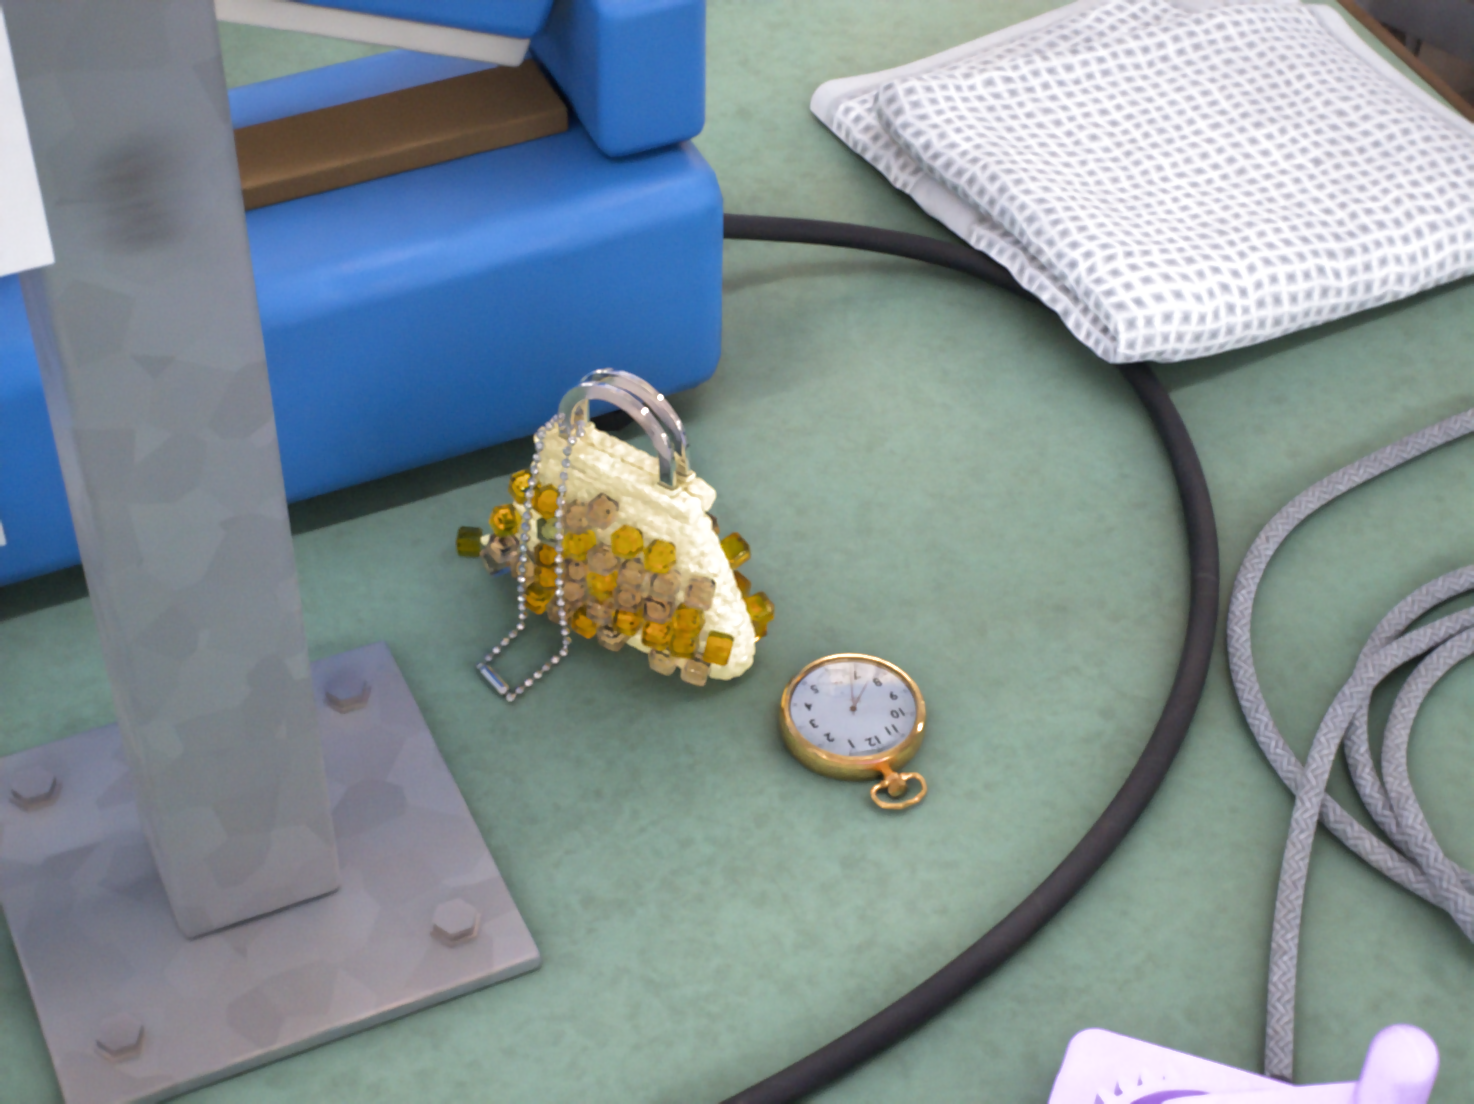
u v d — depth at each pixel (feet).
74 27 1.318
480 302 2.045
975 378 2.281
